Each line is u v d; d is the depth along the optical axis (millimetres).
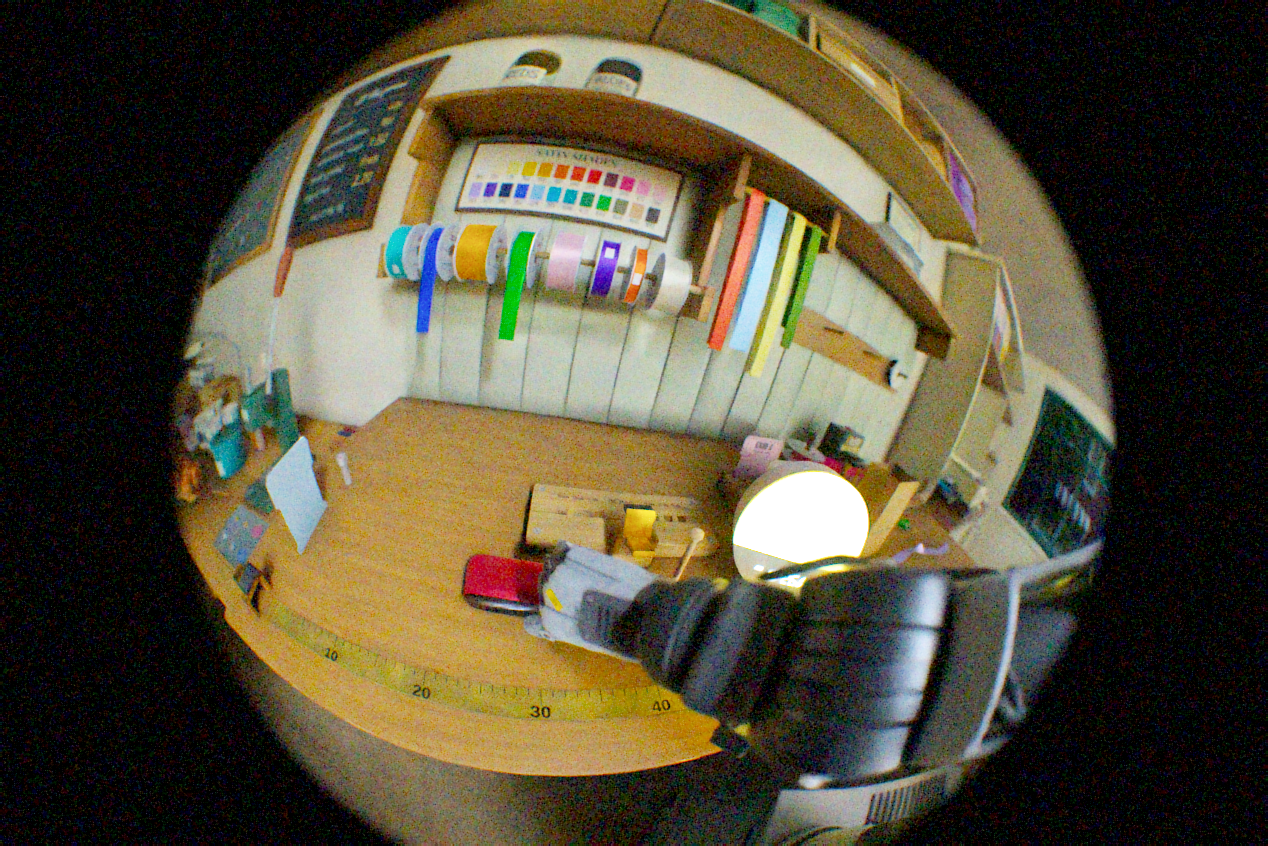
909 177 347
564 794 400
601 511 370
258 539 150
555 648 213
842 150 400
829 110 285
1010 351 671
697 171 431
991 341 479
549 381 596
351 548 202
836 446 659
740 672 88
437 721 111
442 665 157
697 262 474
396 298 438
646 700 184
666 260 385
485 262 328
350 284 378
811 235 399
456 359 528
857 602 70
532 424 577
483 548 287
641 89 310
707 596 122
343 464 255
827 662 63
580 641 147
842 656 61
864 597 69
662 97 328
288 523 138
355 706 76
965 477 736
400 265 294
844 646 63
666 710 178
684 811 312
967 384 601
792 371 694
